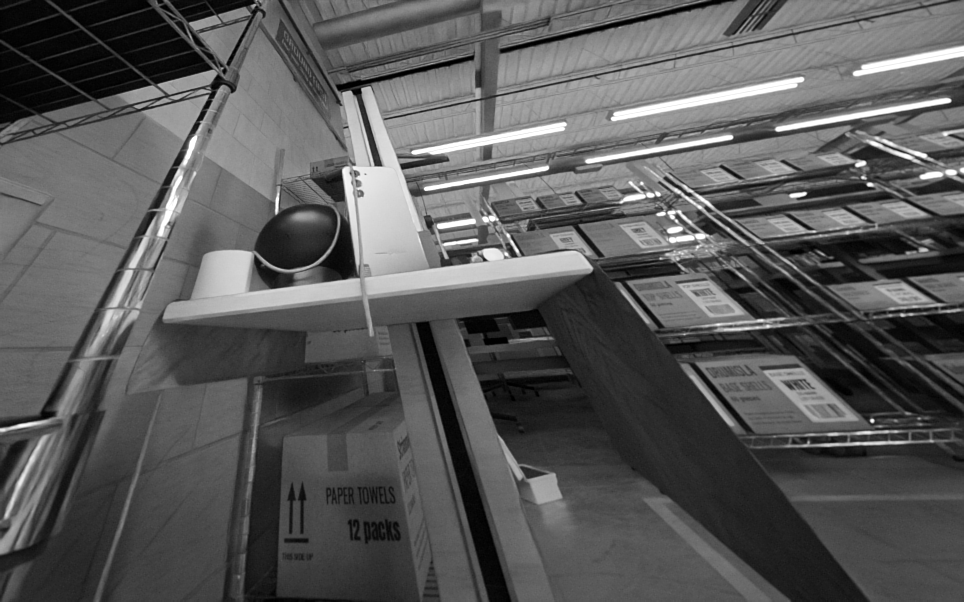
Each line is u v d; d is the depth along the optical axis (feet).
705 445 0.571
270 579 2.274
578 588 2.457
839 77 19.204
